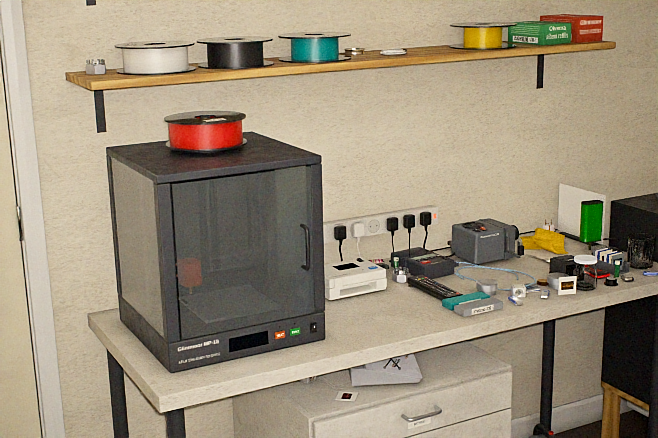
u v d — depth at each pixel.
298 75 2.731
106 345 2.441
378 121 2.888
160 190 2.082
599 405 3.593
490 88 3.056
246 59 2.435
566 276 2.692
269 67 2.429
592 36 2.947
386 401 2.460
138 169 2.183
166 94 2.561
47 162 2.453
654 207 2.983
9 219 2.442
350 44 2.787
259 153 2.285
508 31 2.984
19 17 2.332
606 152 3.349
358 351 2.299
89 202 2.527
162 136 2.581
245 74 2.385
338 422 2.382
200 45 2.576
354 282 2.654
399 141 2.939
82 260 2.553
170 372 2.192
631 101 3.352
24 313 2.513
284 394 2.494
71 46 2.418
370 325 2.457
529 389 3.425
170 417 2.144
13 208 2.440
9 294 2.483
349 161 2.871
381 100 2.877
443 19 2.917
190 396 2.113
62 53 2.412
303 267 2.274
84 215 2.529
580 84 3.227
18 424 2.571
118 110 2.510
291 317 2.314
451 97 2.993
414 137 2.961
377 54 2.699
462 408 2.564
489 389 2.594
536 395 3.448
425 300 2.628
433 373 2.600
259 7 2.631
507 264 2.919
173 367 2.189
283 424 2.505
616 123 3.342
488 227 2.933
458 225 2.962
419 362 2.673
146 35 2.501
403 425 2.482
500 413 2.633
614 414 3.232
